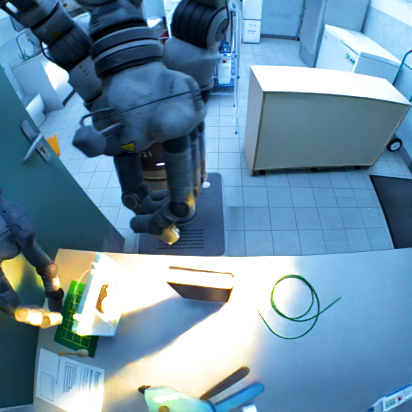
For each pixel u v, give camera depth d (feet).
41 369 1.257
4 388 1.196
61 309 1.214
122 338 1.485
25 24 1.001
